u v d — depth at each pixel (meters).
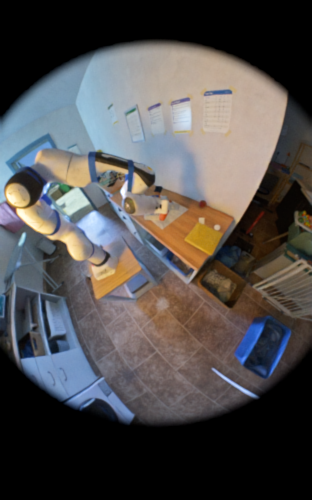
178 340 0.833
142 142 0.833
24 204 0.170
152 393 0.477
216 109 0.309
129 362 0.728
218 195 0.666
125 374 0.635
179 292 1.159
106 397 0.365
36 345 0.419
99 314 1.110
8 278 0.651
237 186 0.519
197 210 0.768
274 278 0.764
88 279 1.459
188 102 0.358
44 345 0.486
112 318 1.068
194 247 0.581
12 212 1.079
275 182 1.608
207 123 0.393
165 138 0.647
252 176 0.416
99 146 1.564
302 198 0.785
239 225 1.574
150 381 0.575
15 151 0.766
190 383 0.511
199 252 0.556
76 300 1.255
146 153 0.907
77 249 0.368
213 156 0.510
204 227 0.642
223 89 0.214
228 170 0.501
